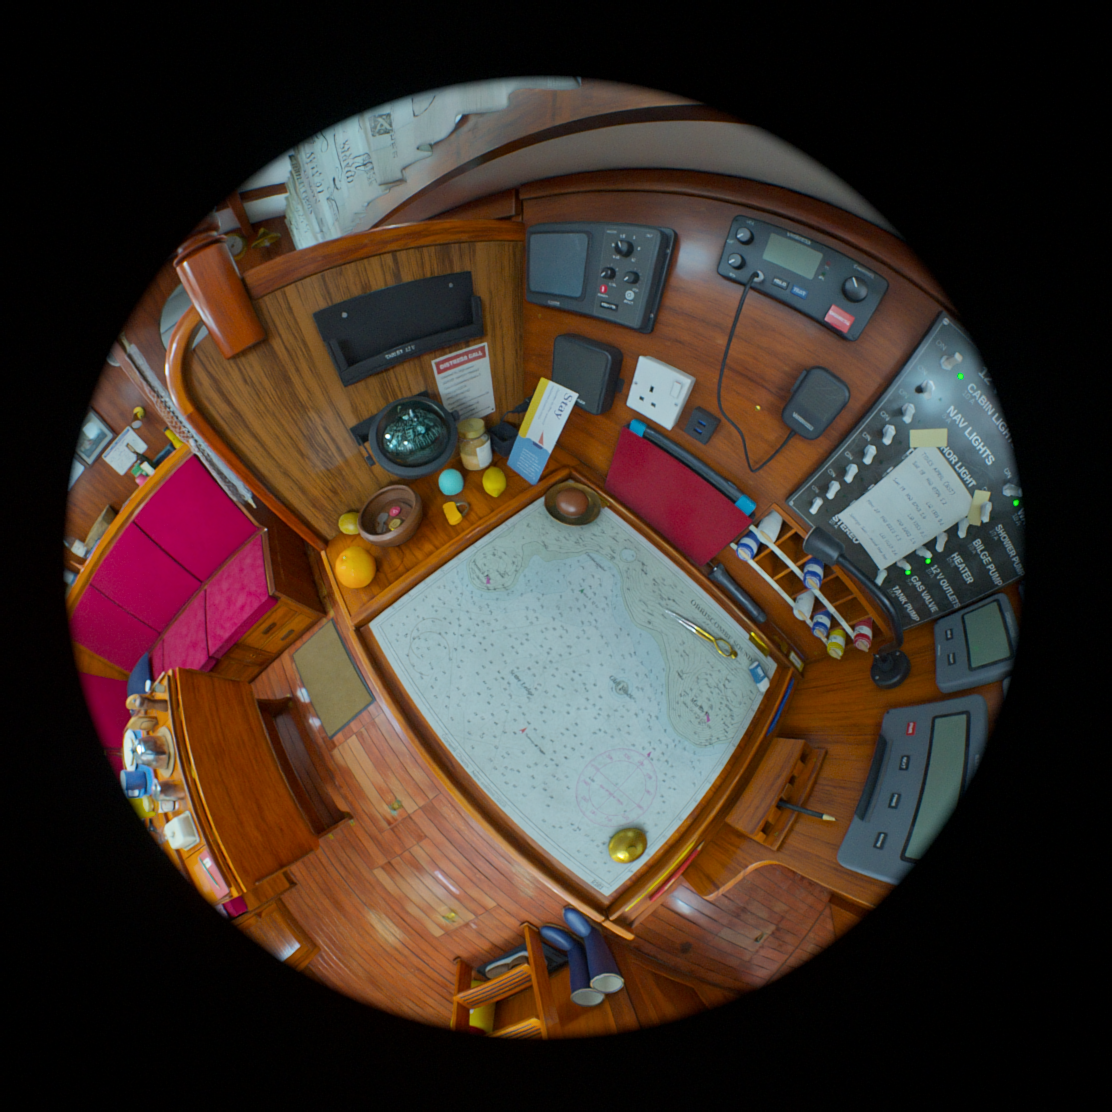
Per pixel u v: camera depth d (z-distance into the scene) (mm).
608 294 251
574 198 171
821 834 106
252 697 692
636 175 107
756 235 96
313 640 1157
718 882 149
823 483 213
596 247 204
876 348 90
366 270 187
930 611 125
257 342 154
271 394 214
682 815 252
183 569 681
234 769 388
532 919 550
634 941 447
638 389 337
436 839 751
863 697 188
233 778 360
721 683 353
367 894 510
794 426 200
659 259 180
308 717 952
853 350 111
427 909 529
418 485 535
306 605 1085
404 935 407
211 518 749
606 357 325
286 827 401
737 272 139
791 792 185
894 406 101
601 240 193
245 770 428
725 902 505
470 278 284
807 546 181
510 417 610
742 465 308
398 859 662
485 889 633
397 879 599
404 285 235
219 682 555
